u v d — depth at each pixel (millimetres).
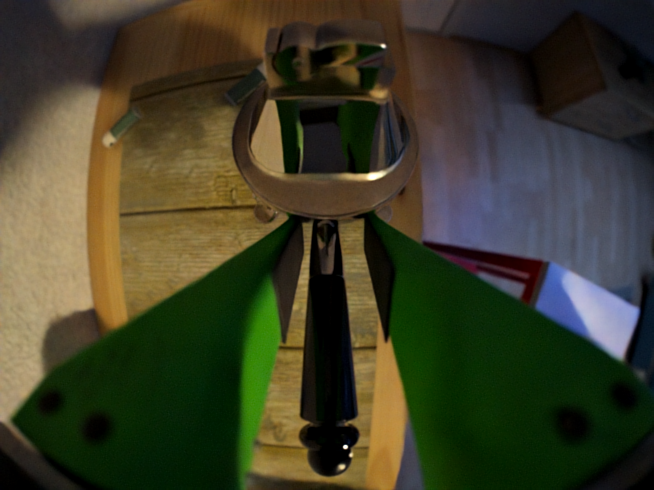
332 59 59
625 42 555
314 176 92
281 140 83
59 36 123
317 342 84
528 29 851
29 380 116
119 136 196
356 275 205
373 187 93
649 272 1128
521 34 909
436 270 54
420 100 1135
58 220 174
